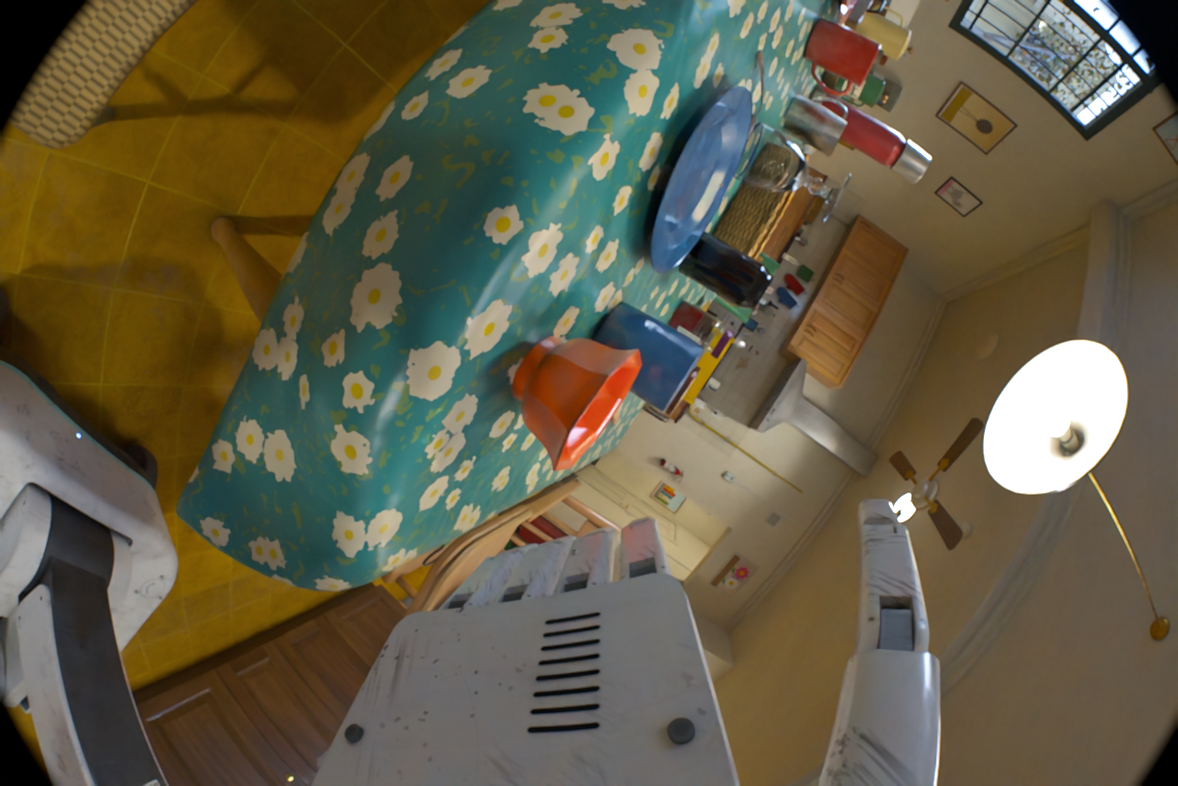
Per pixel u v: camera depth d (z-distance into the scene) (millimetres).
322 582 184
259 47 239
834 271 3301
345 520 177
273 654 955
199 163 293
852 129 499
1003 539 1136
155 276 324
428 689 58
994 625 989
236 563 800
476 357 187
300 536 180
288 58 297
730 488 3973
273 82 310
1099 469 730
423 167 147
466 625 76
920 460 2534
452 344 166
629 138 166
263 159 399
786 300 3717
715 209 368
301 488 183
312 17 268
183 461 531
